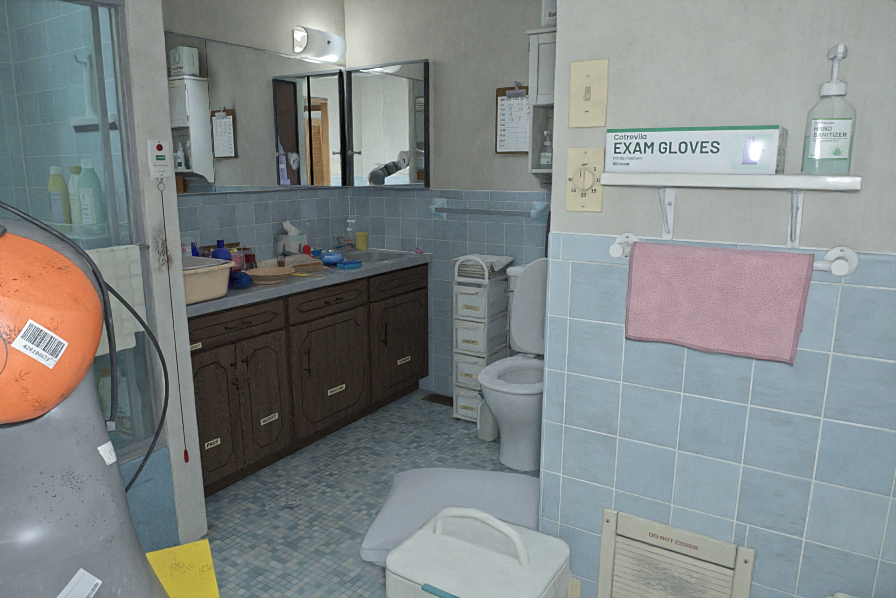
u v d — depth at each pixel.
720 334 0.972
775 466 1.032
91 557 0.541
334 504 2.388
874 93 0.873
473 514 1.151
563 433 1.239
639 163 0.939
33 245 0.489
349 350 2.932
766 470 1.042
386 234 3.570
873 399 0.938
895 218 0.887
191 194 2.771
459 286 3.031
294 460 2.748
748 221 0.994
